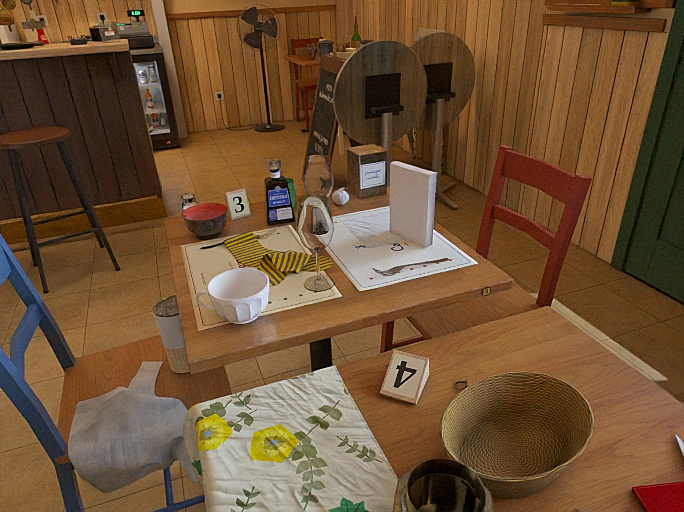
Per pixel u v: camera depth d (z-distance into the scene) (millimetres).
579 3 2404
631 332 2086
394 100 2934
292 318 995
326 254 1228
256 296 941
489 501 539
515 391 740
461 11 3307
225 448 716
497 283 1084
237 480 669
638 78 2223
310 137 3744
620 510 613
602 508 616
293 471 679
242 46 5140
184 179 4012
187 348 924
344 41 5262
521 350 883
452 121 3669
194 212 1364
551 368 840
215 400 799
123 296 2487
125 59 2853
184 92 5133
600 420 738
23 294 1199
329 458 696
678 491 619
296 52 5358
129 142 3067
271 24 4856
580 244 2742
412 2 3852
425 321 1444
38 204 3020
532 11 2725
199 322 994
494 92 3160
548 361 855
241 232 1358
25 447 1672
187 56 4998
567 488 642
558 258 1404
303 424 751
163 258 2828
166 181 3986
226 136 5148
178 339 1227
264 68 5070
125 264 2782
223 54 5108
